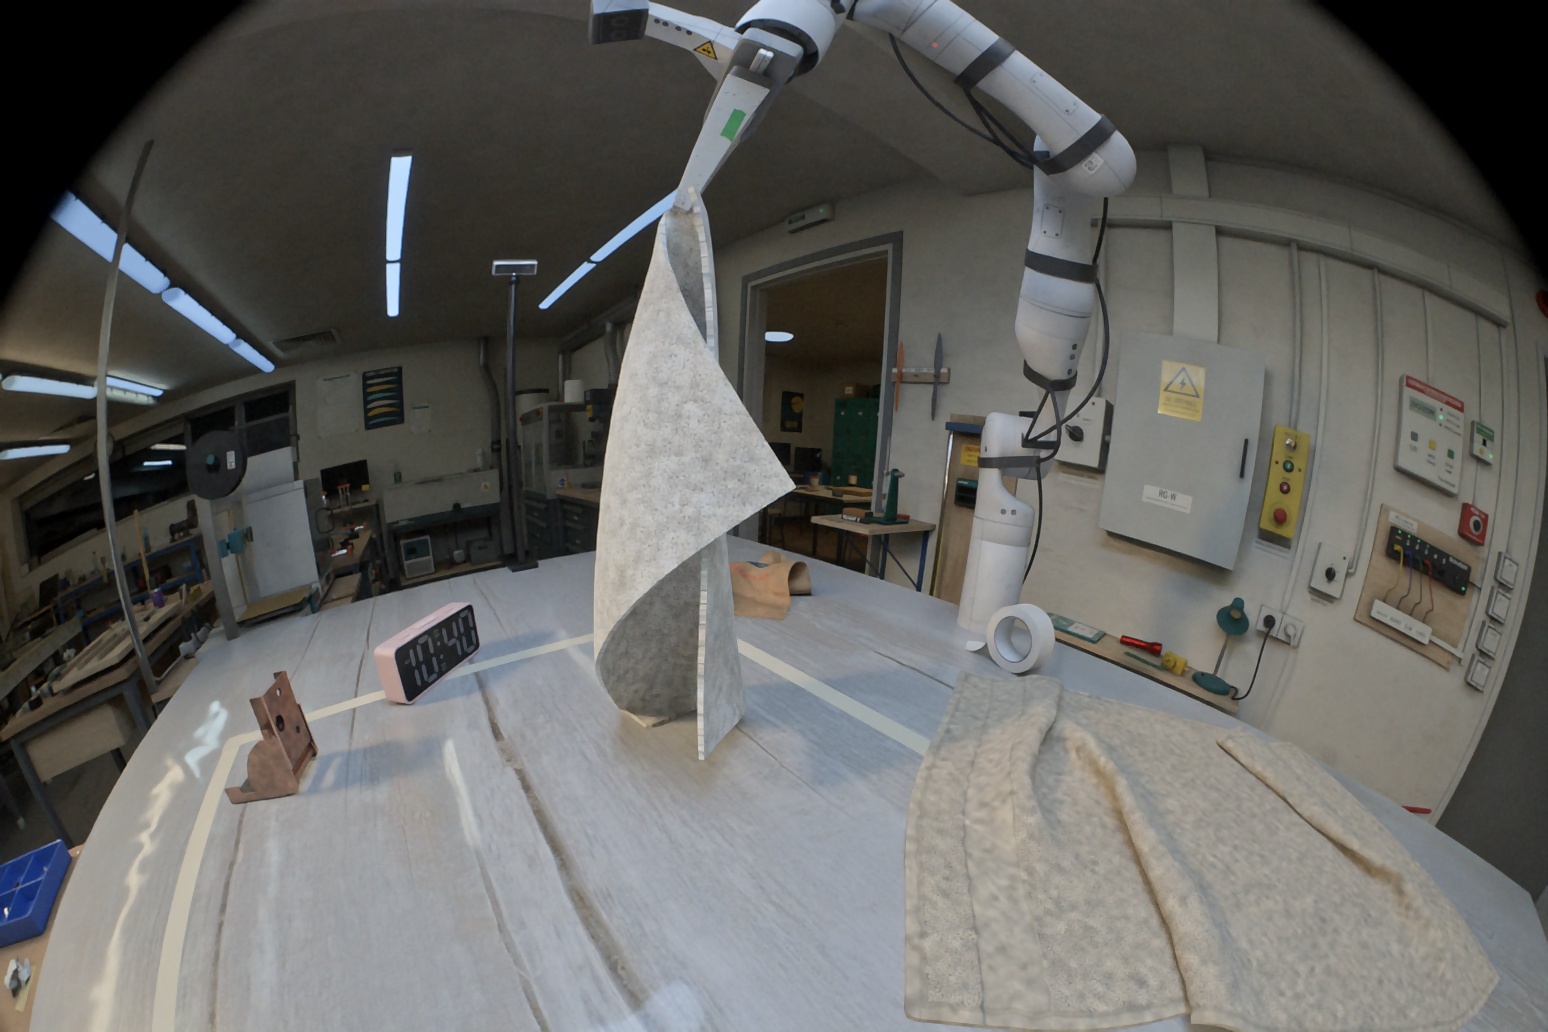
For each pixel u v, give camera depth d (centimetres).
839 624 73.1
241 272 88.7
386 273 167.6
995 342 142.7
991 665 62.7
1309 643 92.6
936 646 67.5
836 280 277.6
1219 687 108.4
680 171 134.8
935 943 25.9
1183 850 31.2
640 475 28.3
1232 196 59.0
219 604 79.6
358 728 41.5
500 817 33.5
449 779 36.6
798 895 29.7
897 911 28.6
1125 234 92.1
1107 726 48.7
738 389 250.8
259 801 29.3
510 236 171.5
